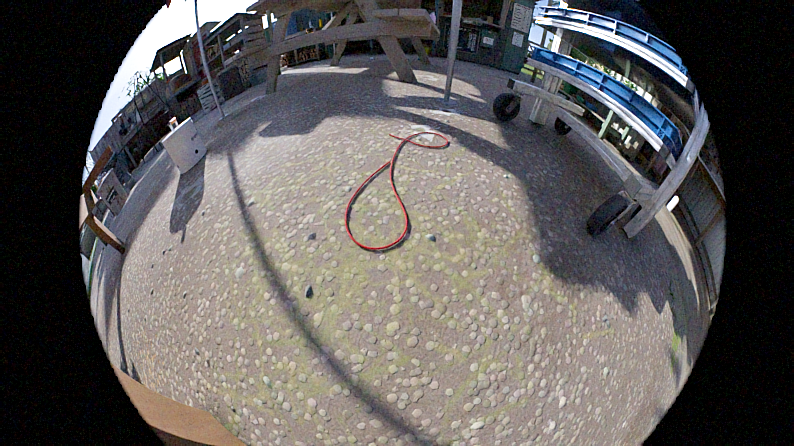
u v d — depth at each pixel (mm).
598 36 127
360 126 558
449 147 489
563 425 106
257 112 791
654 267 245
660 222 389
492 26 1955
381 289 260
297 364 186
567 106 554
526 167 461
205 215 330
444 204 360
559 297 244
